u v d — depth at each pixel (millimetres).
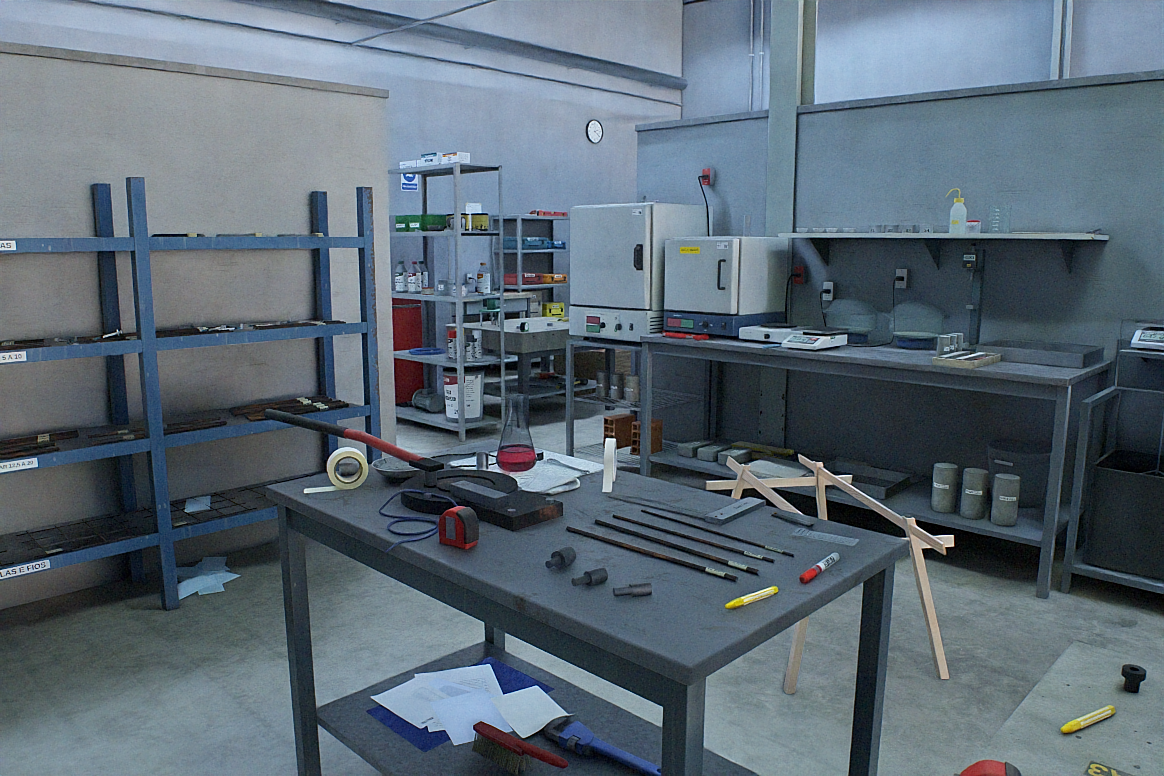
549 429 6363
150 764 2207
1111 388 3508
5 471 2718
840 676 2706
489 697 2201
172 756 2247
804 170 4558
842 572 1474
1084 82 3557
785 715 2481
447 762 1919
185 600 3264
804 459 3505
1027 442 3863
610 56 10282
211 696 2562
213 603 3241
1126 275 3551
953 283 4078
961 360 3387
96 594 3301
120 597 3278
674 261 4531
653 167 5268
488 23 8919
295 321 3805
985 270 3965
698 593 1388
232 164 3590
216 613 3153
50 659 2763
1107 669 1315
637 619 1291
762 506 1845
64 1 6091
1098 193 3587
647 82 10815
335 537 1847
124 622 3058
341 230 4001
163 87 3346
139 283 2957
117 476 3402
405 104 8324
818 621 3111
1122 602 3231
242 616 3131
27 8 5924
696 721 1200
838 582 1433
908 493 3940
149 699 2534
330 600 3287
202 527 3228
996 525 3477
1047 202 3737
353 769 2212
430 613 3180
